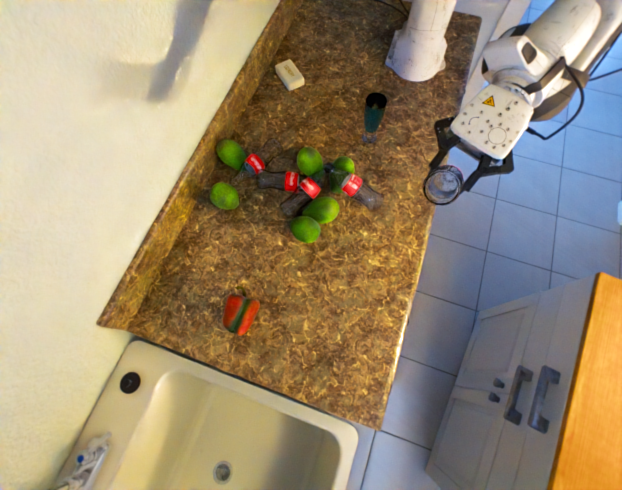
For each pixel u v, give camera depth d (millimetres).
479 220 1846
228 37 834
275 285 808
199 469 998
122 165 630
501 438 1020
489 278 1727
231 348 757
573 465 770
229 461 1005
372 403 710
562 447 784
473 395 1316
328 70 1057
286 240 850
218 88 861
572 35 504
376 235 850
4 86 409
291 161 936
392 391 1544
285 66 1027
